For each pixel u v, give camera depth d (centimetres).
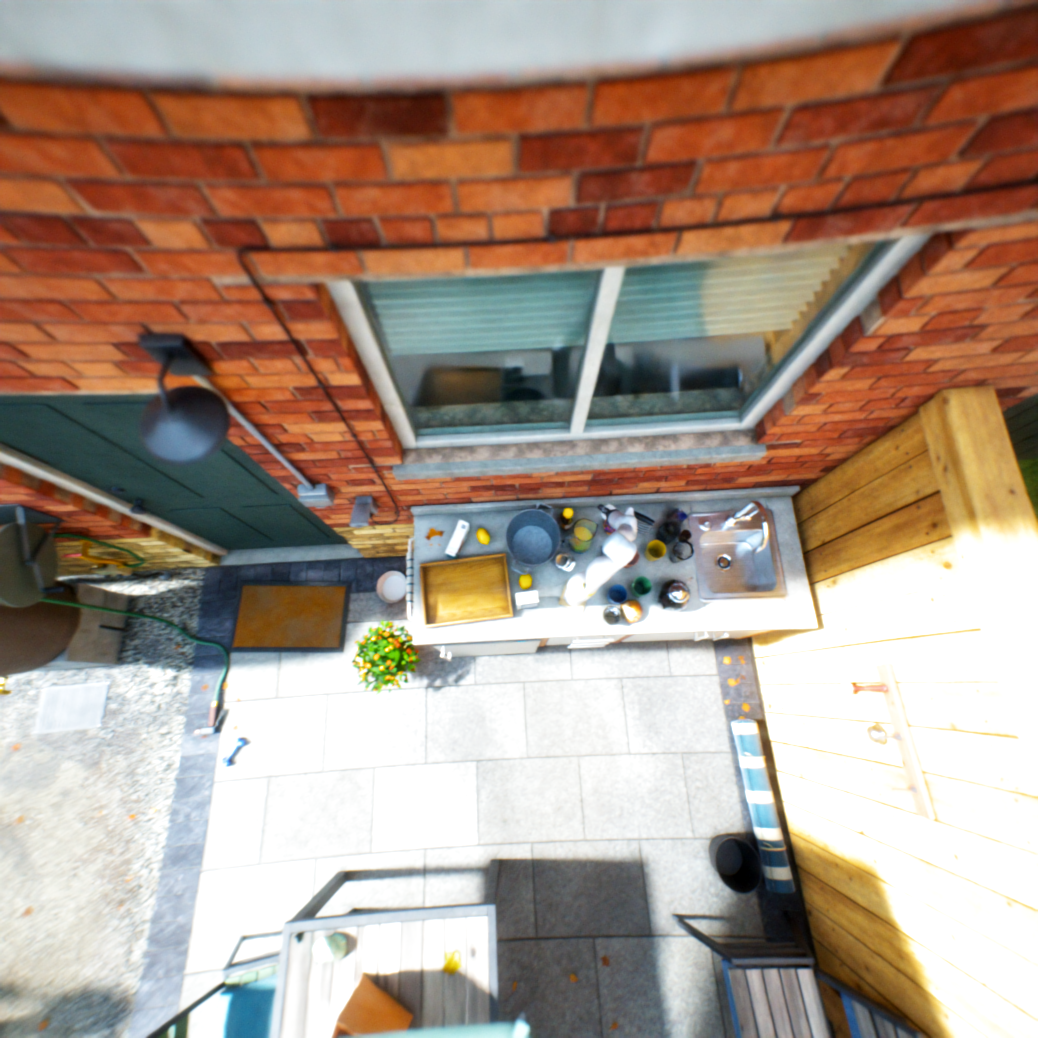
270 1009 272.1
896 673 228.7
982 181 119.6
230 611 370.4
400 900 325.9
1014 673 179.0
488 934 256.3
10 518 271.9
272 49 47.7
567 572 278.5
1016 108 106.6
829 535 265.2
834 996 297.1
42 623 304.4
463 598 275.3
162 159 104.5
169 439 150.0
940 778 213.0
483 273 131.5
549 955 317.8
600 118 98.9
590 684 352.7
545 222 118.9
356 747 346.6
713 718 346.4
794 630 301.5
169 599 373.6
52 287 133.8
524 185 109.8
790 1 46.9
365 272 130.0
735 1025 271.5
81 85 95.0
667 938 318.8
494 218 116.4
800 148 108.3
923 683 215.8
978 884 204.1
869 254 152.3
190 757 348.3
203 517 311.2
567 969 316.2
